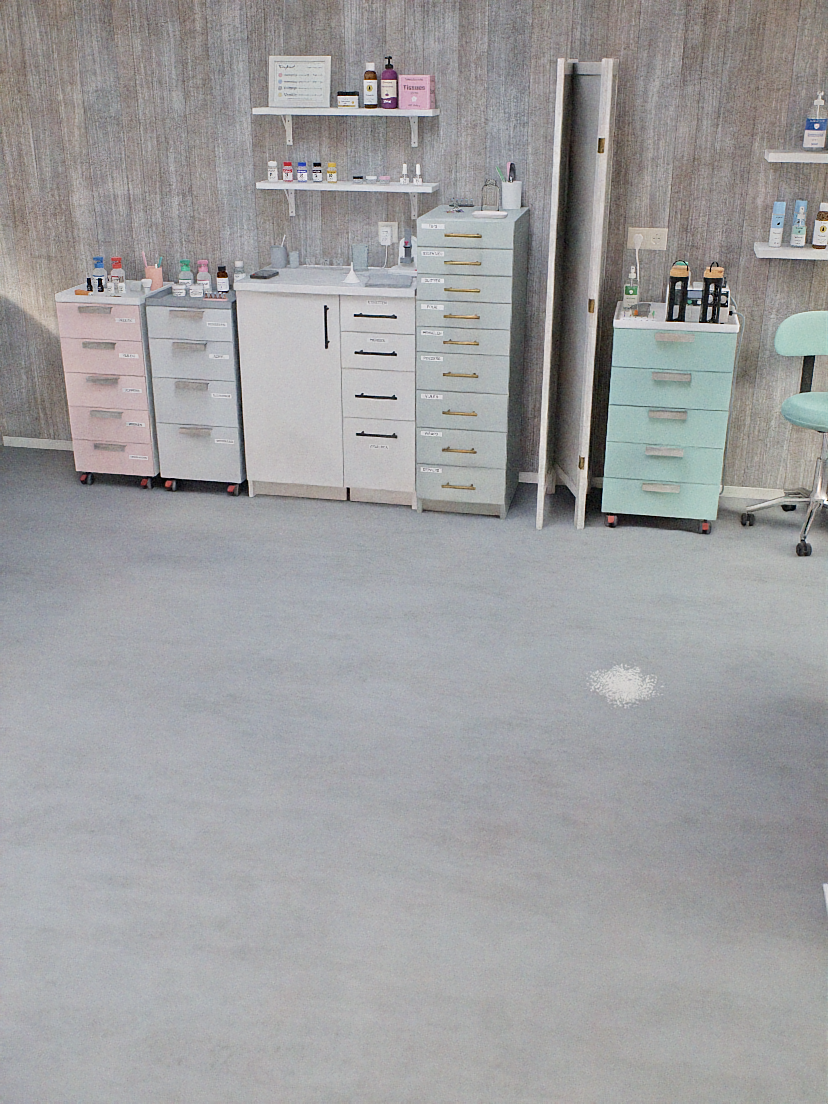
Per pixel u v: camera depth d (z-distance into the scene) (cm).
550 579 404.2
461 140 450.6
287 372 454.3
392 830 271.0
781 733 311.0
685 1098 200.8
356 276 443.9
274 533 443.4
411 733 310.5
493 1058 208.7
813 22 410.7
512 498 480.1
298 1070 206.1
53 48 469.2
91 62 468.2
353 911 245.0
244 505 471.6
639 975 227.9
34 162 489.3
